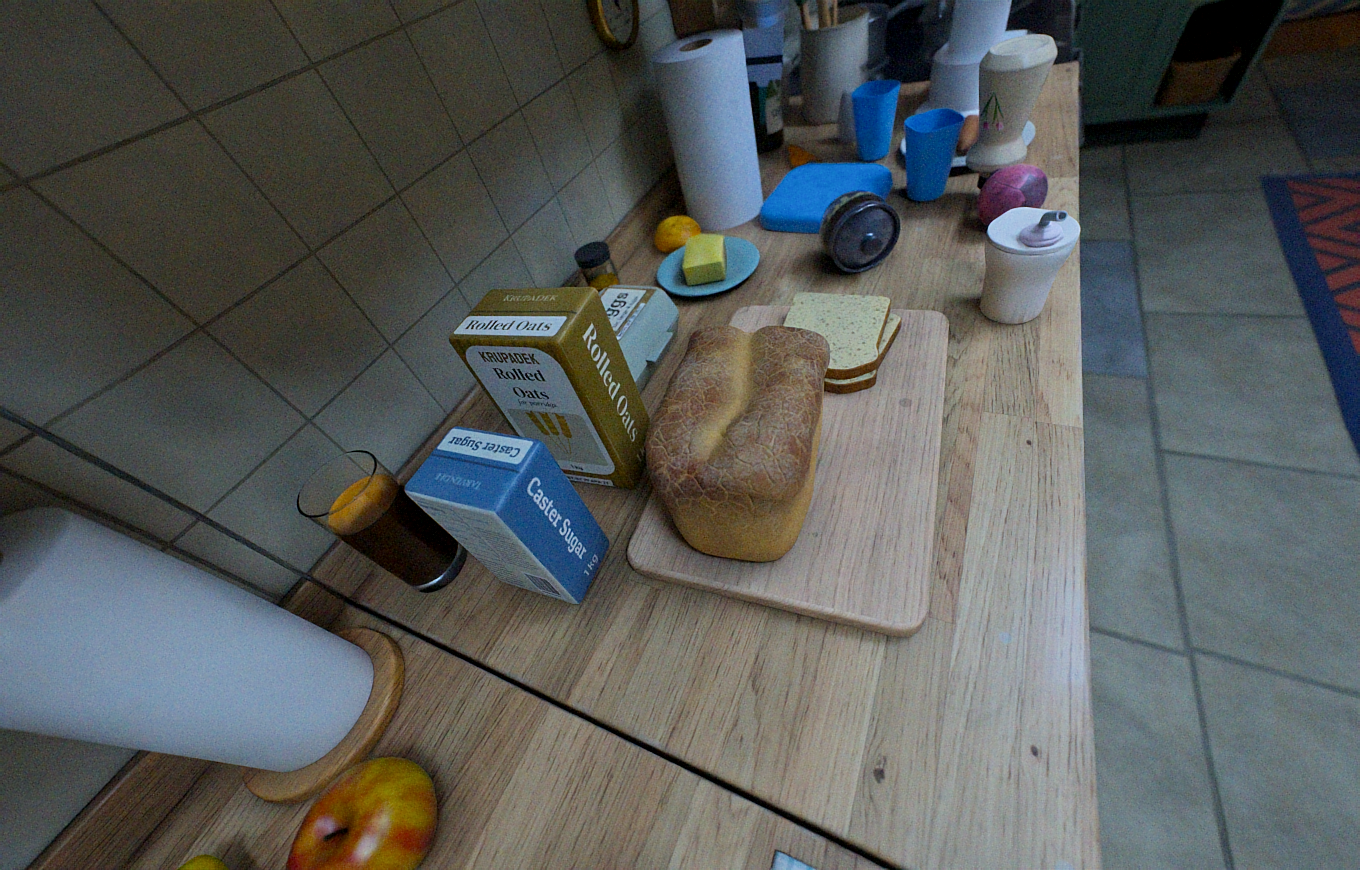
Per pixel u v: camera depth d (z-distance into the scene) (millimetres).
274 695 344
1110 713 1041
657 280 756
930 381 492
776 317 608
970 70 842
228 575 414
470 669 425
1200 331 1600
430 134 500
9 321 304
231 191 376
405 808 317
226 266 380
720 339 408
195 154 357
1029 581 374
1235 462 1318
